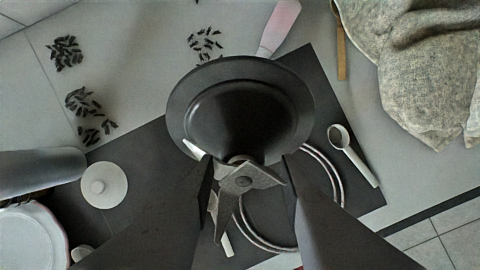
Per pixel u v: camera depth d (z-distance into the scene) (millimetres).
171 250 70
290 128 161
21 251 480
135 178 478
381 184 462
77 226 484
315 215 82
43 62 479
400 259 65
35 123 482
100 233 482
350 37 450
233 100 140
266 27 435
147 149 476
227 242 469
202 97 143
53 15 477
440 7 426
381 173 462
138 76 474
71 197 483
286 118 153
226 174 135
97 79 477
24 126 483
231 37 466
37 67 480
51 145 482
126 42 473
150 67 473
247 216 472
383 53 421
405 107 421
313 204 88
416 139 458
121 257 67
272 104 144
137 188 478
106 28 474
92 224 482
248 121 140
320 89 462
